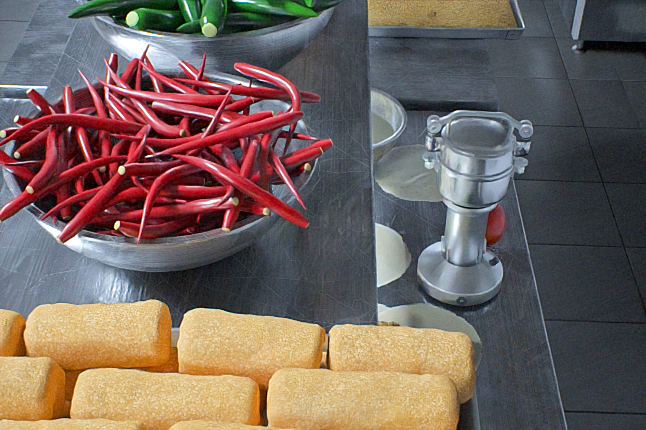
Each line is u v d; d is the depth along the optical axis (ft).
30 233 2.503
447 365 1.900
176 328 2.097
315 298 2.341
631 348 8.252
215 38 2.688
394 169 5.465
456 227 4.496
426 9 6.701
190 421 1.727
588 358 8.153
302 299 2.338
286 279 2.390
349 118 2.942
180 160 2.297
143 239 2.112
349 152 2.807
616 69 11.799
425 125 5.815
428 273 4.655
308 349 1.892
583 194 9.879
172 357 2.008
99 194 2.138
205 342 1.896
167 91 2.672
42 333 1.921
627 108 11.133
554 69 11.766
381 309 4.607
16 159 2.366
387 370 1.897
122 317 1.935
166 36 2.692
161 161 2.376
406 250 4.937
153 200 2.123
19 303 2.307
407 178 5.403
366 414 1.780
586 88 11.447
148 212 2.102
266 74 2.544
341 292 2.359
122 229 2.063
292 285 2.374
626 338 8.340
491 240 4.827
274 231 2.529
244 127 2.305
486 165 4.194
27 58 6.217
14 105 5.886
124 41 2.796
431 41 6.498
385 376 1.827
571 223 9.518
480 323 4.554
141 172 2.181
